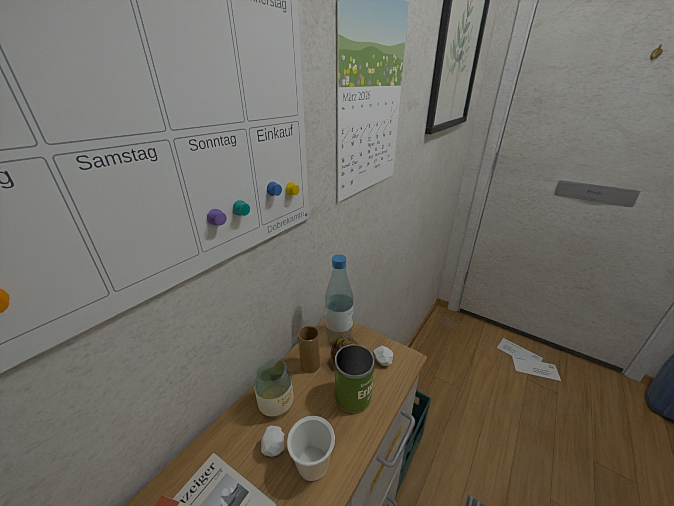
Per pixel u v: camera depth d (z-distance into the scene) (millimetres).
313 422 500
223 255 483
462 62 1153
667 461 1300
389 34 700
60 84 278
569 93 1335
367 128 737
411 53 821
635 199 1351
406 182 1056
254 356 634
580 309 1663
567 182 1460
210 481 475
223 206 457
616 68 1227
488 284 1905
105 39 294
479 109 1550
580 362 1744
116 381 407
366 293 1044
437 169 1307
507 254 1764
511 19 1345
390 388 625
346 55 597
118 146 327
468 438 1372
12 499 349
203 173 415
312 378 645
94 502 432
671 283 1402
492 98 1500
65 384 358
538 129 1447
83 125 299
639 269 1446
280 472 492
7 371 312
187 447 525
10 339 300
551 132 1424
